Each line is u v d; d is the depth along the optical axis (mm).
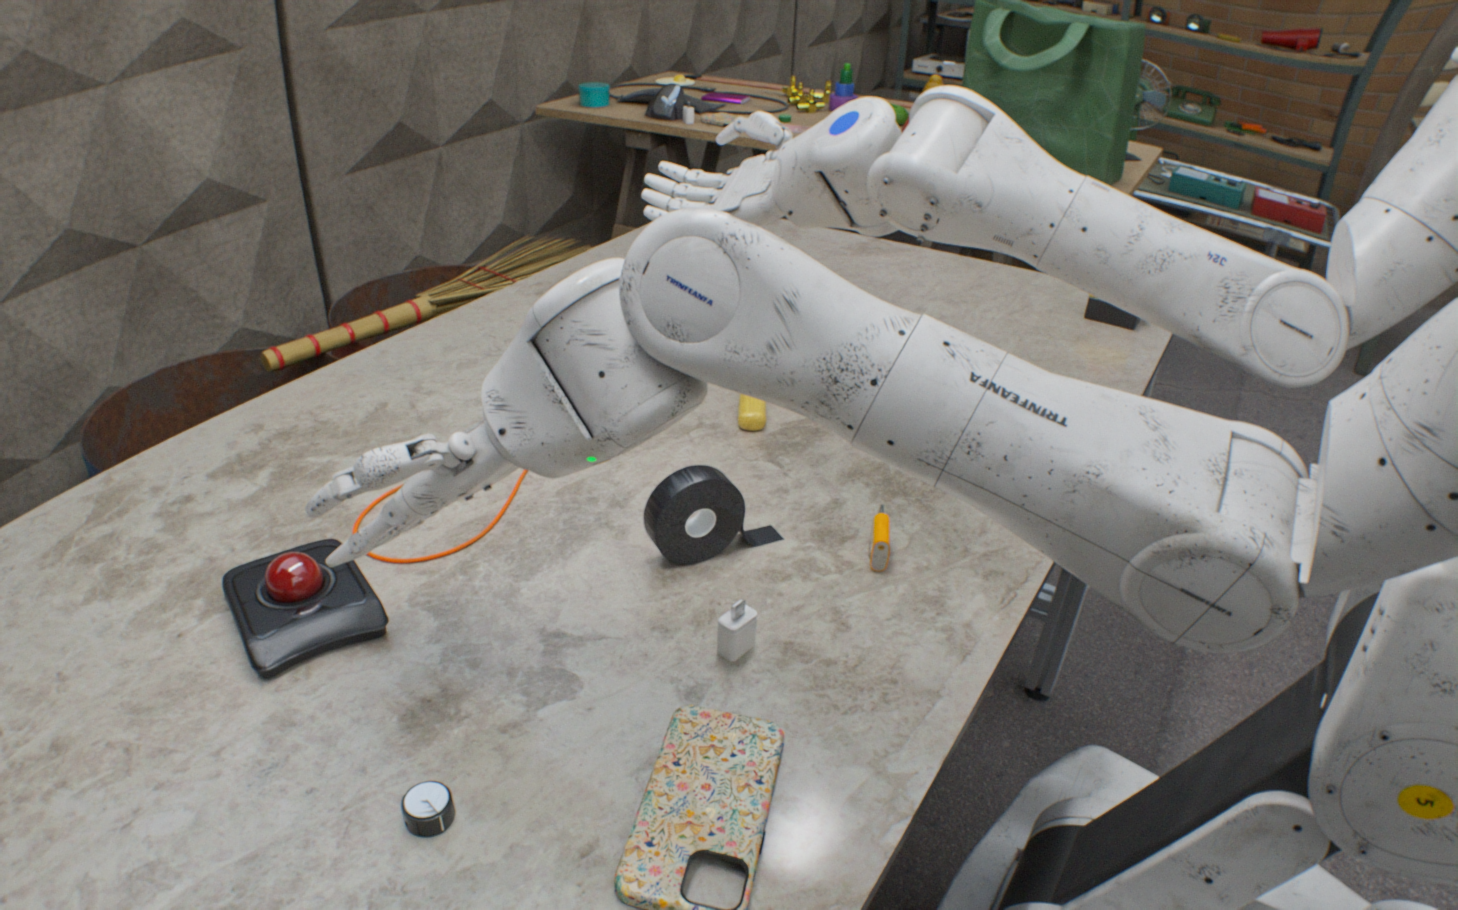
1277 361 649
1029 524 479
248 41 1674
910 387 470
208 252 1760
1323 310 627
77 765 606
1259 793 671
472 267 2060
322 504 563
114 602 748
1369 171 2797
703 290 480
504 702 663
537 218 2561
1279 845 667
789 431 988
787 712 657
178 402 1680
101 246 1565
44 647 700
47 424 1589
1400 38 3903
